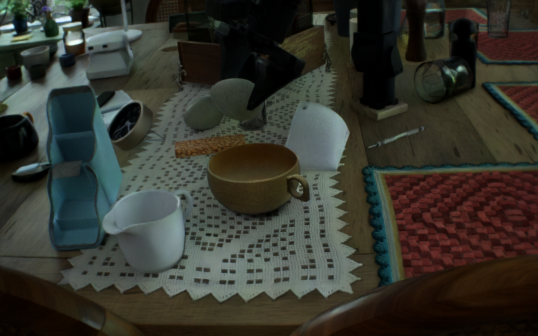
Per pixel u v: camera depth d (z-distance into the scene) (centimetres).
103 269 68.0
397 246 68.2
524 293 33.5
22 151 100.7
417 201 78.4
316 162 88.6
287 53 76.5
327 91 122.6
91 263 69.7
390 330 36.7
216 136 104.7
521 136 95.7
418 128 99.9
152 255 64.7
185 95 126.6
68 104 78.7
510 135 96.4
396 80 127.5
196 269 67.6
